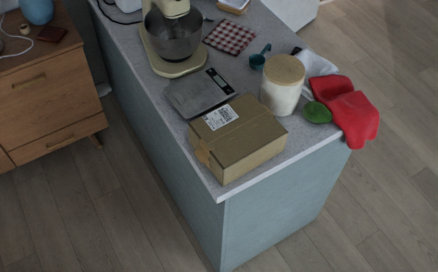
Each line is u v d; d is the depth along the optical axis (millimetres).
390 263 1929
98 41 2208
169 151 1654
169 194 2145
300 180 1444
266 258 1943
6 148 1857
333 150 1402
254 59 1470
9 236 1970
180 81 1380
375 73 2733
